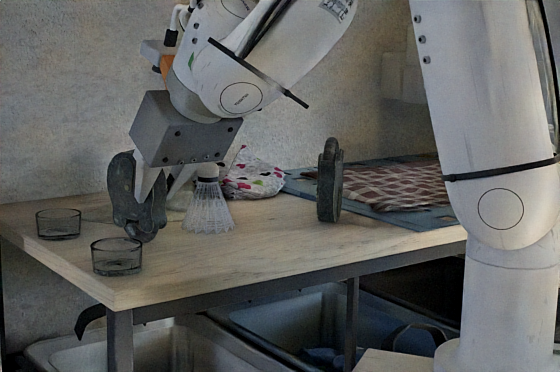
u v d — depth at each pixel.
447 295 1.580
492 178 0.596
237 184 1.172
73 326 1.242
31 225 1.020
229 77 0.726
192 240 0.965
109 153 1.227
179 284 0.823
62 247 0.928
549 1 1.458
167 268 0.859
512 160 0.590
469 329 0.735
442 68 0.597
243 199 1.179
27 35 1.127
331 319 1.418
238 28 0.719
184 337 1.252
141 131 0.843
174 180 0.915
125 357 0.807
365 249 0.961
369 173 1.324
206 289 0.843
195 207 1.002
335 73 1.446
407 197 1.164
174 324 1.255
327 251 0.930
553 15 1.455
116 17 1.196
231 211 1.107
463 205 0.616
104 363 1.198
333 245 0.953
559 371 0.735
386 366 0.923
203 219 1.062
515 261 0.697
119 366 0.805
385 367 0.920
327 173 1.012
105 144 1.220
